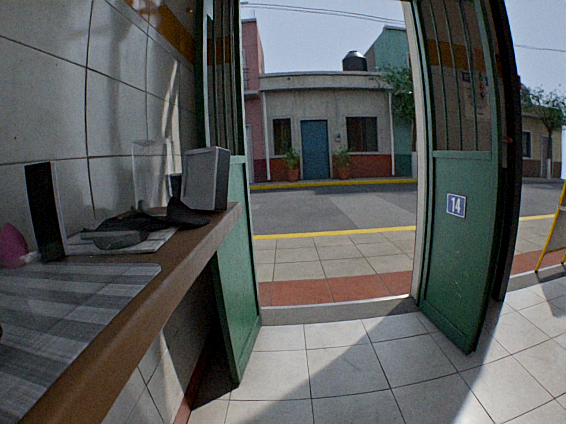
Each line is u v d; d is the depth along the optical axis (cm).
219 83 121.1
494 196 87.2
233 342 99.5
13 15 22.7
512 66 109.4
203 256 34.4
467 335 103.0
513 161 123.4
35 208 24.7
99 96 50.7
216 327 140.3
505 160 129.1
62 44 35.3
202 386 101.7
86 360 11.7
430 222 134.9
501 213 87.1
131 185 68.0
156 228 39.7
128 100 64.0
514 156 121.9
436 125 125.6
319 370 110.9
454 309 116.0
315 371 110.5
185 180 56.1
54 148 38.2
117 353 13.9
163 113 88.0
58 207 27.1
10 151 27.8
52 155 37.8
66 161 41.9
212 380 105.8
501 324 118.1
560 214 143.2
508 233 132.4
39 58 30.5
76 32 38.3
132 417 51.1
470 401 77.2
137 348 16.3
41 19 28.4
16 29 24.1
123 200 63.7
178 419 75.4
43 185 25.2
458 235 113.4
